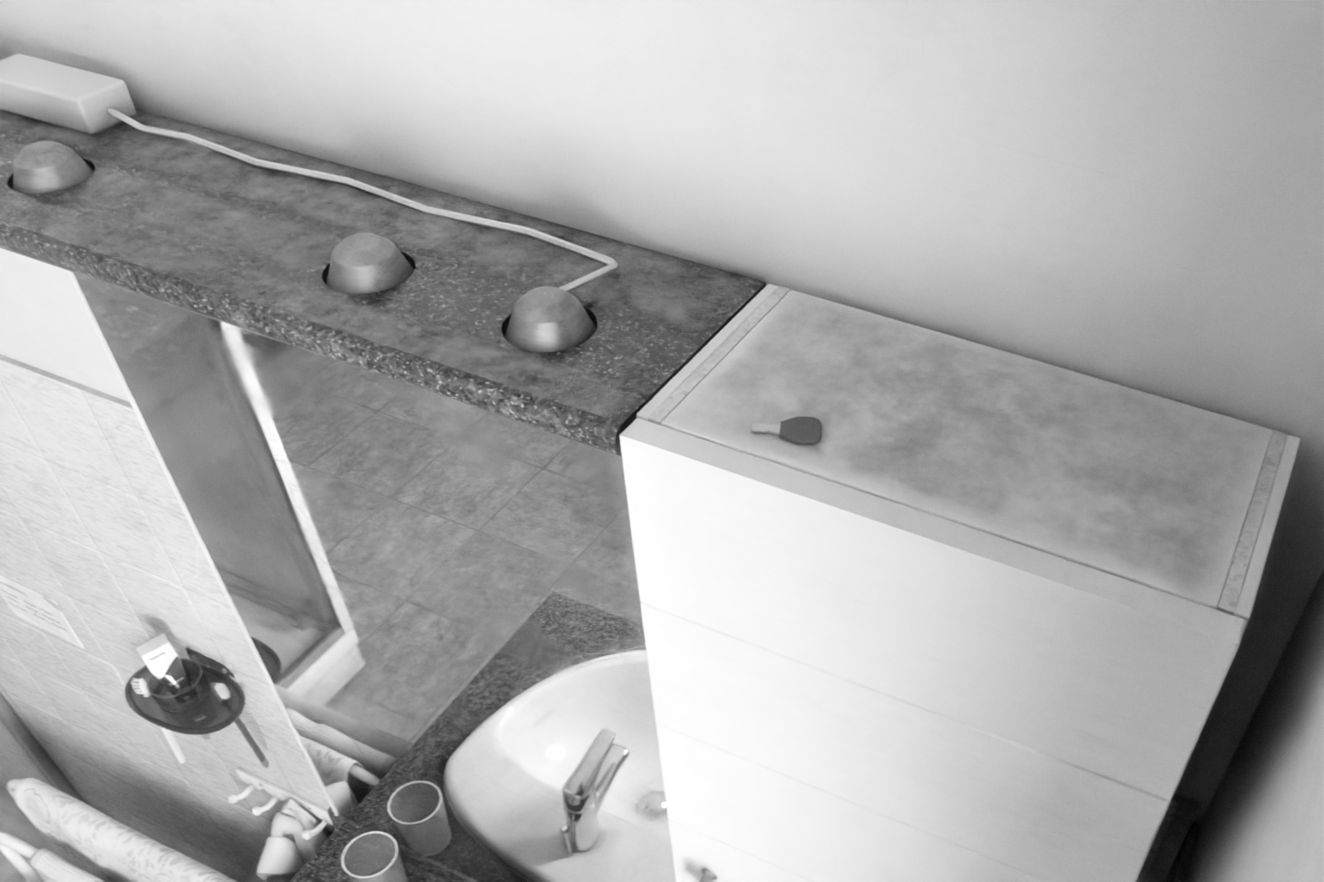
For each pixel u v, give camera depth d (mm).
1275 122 557
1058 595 567
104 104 834
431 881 1668
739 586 666
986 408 656
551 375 654
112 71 868
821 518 600
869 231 693
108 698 1831
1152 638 560
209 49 812
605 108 711
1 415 1321
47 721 2062
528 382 648
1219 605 555
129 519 1361
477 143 771
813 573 631
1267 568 738
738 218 726
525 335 671
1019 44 583
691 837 900
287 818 1734
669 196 736
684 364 672
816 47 628
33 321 1165
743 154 693
